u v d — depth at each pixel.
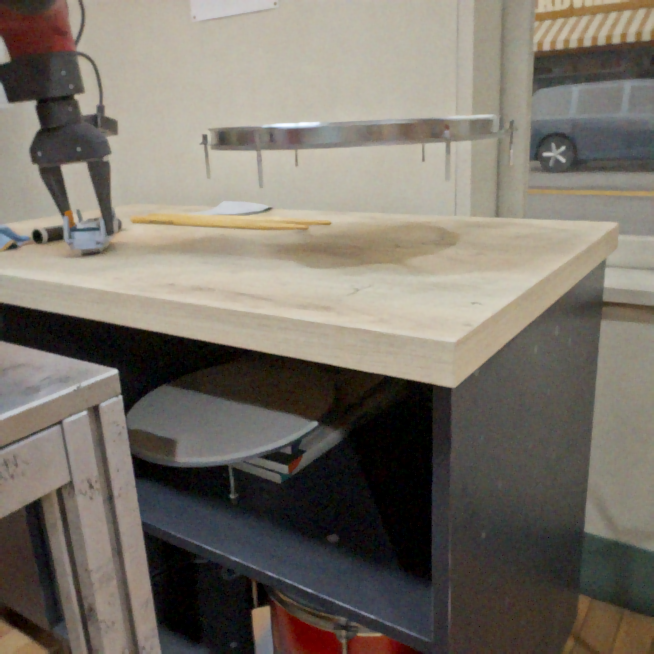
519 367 0.707
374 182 1.293
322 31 1.266
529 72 1.224
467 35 1.118
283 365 1.226
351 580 0.739
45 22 0.804
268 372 1.203
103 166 0.886
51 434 0.351
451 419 0.559
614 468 1.184
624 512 1.196
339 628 0.797
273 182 1.430
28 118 1.842
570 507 1.041
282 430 0.986
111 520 0.400
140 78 1.564
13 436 0.331
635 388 1.124
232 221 1.117
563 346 0.862
